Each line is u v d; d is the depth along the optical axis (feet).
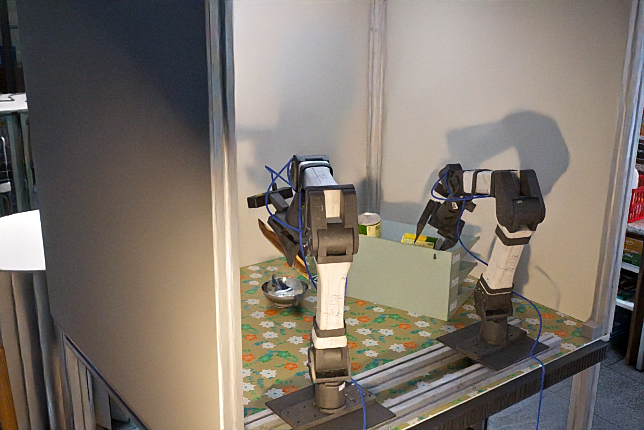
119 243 4.842
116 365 5.353
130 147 4.390
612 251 6.107
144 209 4.379
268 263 7.967
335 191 4.561
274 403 5.008
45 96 5.635
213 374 3.981
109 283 5.156
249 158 7.569
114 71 4.389
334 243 4.470
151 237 4.366
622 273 12.553
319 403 4.860
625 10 5.785
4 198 13.910
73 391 6.808
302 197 5.298
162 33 3.762
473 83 7.189
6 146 14.255
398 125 8.180
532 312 6.807
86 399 6.910
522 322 6.601
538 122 6.645
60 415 9.505
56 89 5.378
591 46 6.081
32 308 9.066
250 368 5.769
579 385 6.577
